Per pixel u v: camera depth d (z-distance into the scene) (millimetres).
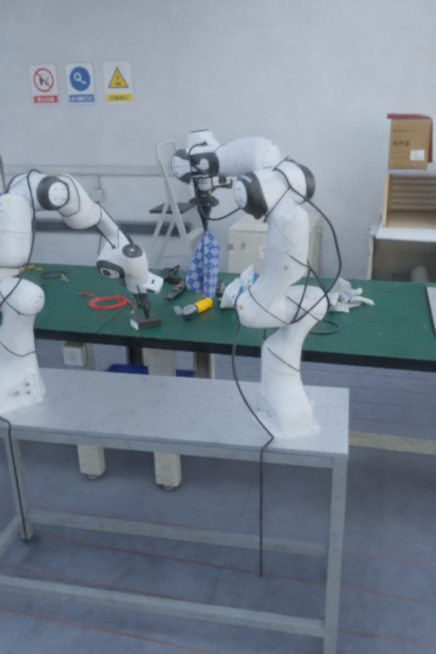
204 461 2984
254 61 4550
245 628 2055
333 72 4439
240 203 1590
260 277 1682
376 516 2573
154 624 2079
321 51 4412
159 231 5172
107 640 2023
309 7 4334
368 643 1988
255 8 4425
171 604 1980
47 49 4915
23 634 2052
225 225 5039
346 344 2222
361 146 4563
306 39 4410
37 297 1839
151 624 2080
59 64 4932
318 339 2272
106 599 2012
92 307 2662
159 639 2022
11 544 2465
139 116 4911
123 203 5201
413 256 4688
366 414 3372
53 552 2417
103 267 2166
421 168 3931
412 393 3587
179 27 4603
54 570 2325
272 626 1912
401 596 2167
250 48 4526
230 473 2886
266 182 1563
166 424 1814
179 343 2304
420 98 4352
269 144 1620
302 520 2561
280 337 1761
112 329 2416
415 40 4237
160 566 2333
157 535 2325
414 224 4154
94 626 2077
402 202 4555
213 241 2165
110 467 2954
